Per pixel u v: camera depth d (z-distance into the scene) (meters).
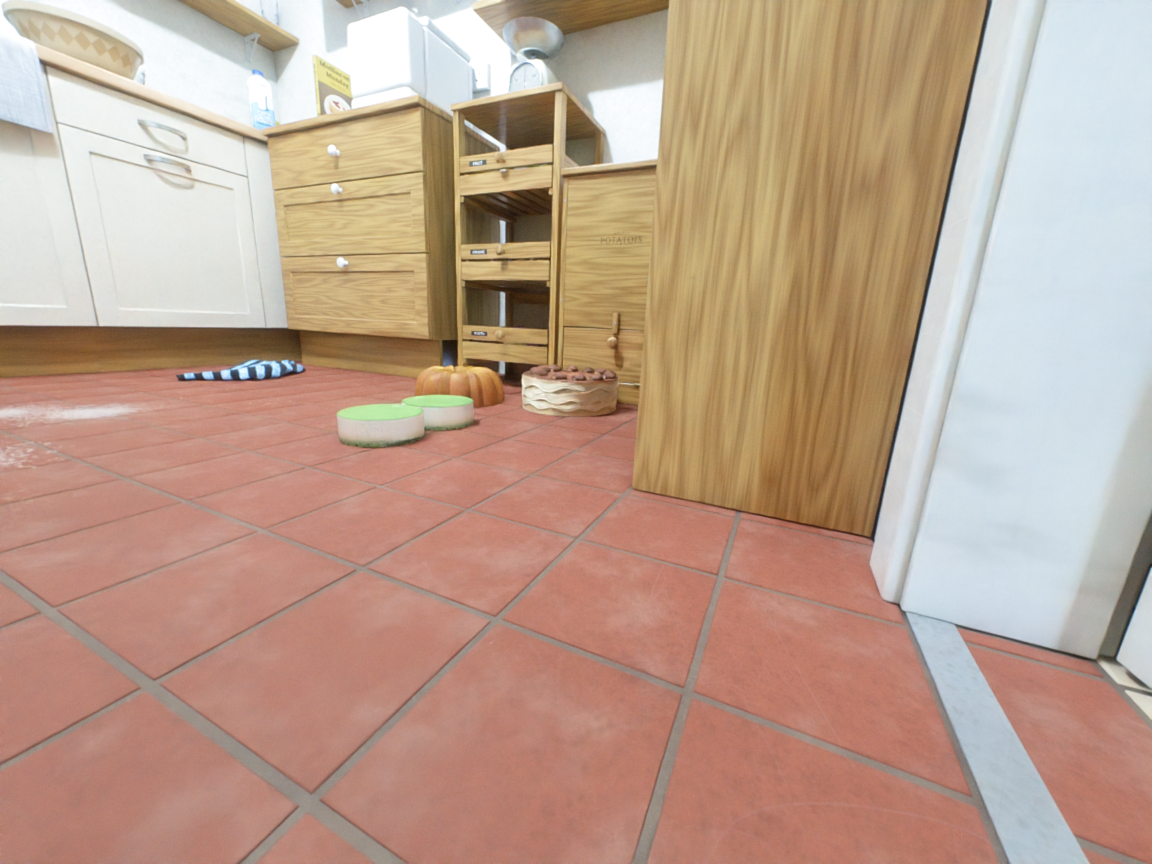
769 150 0.481
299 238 1.707
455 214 1.485
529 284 1.581
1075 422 0.310
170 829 0.197
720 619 0.358
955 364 0.338
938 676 0.305
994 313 0.317
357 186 1.527
